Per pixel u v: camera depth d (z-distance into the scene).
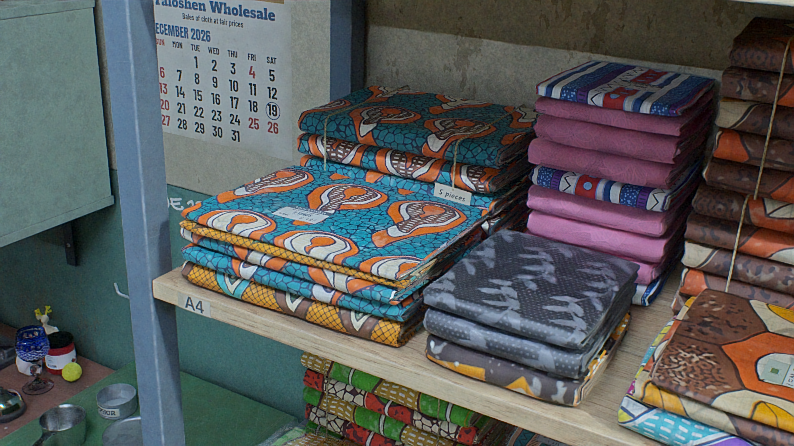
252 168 1.524
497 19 1.198
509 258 0.906
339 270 0.867
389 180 1.091
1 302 2.088
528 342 0.786
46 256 1.931
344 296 0.880
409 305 0.865
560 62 1.171
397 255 0.876
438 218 0.973
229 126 1.518
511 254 0.916
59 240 1.887
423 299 0.899
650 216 0.942
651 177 0.922
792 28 0.905
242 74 1.464
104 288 1.859
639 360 0.875
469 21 1.220
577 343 0.756
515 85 1.215
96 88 1.627
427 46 1.267
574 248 0.940
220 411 1.634
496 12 1.195
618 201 0.948
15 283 2.030
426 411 1.175
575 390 0.777
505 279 0.859
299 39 1.382
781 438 0.680
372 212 0.980
